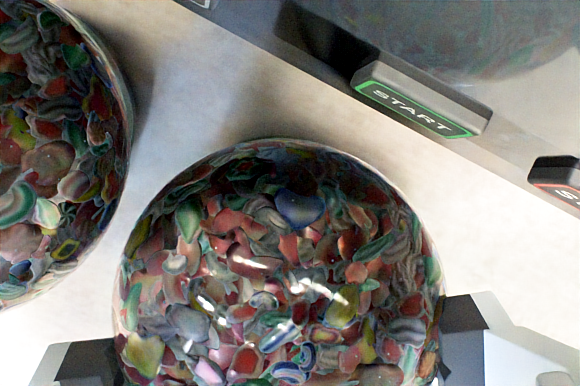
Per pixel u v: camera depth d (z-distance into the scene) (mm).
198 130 207
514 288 221
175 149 208
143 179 210
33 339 223
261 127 207
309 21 124
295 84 204
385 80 127
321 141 208
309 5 115
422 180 212
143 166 209
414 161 210
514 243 217
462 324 143
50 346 154
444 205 214
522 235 216
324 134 207
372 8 102
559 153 128
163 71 202
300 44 143
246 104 205
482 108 124
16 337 223
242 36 168
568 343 226
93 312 221
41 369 146
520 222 215
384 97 137
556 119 110
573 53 84
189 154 208
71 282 218
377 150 209
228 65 202
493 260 218
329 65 154
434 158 210
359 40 121
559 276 220
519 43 89
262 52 201
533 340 134
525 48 89
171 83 203
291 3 119
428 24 97
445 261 218
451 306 150
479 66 104
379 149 209
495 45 93
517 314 223
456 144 168
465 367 143
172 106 205
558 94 99
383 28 108
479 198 213
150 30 199
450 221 215
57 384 141
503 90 109
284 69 202
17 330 222
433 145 209
